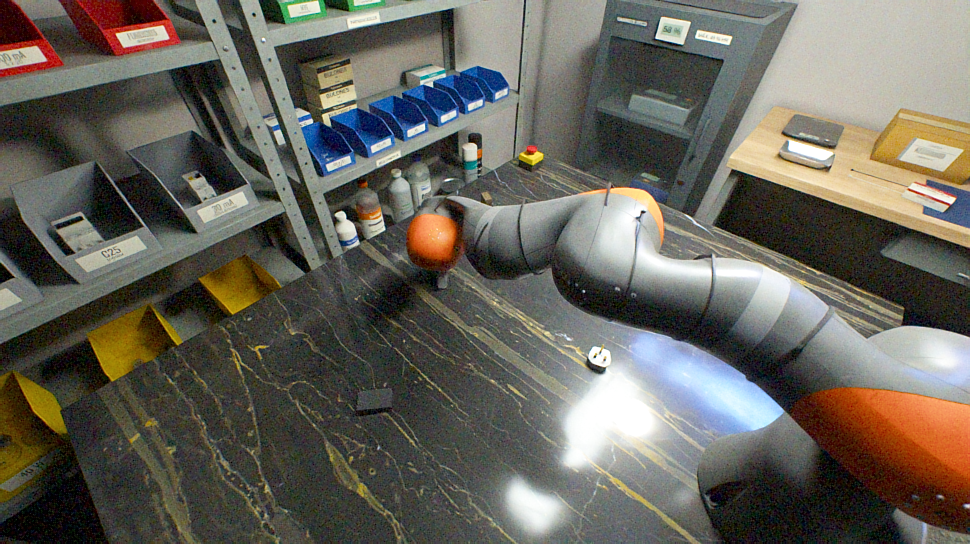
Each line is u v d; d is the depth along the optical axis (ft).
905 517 1.854
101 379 3.514
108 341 3.521
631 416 2.704
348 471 2.413
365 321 3.238
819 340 1.425
